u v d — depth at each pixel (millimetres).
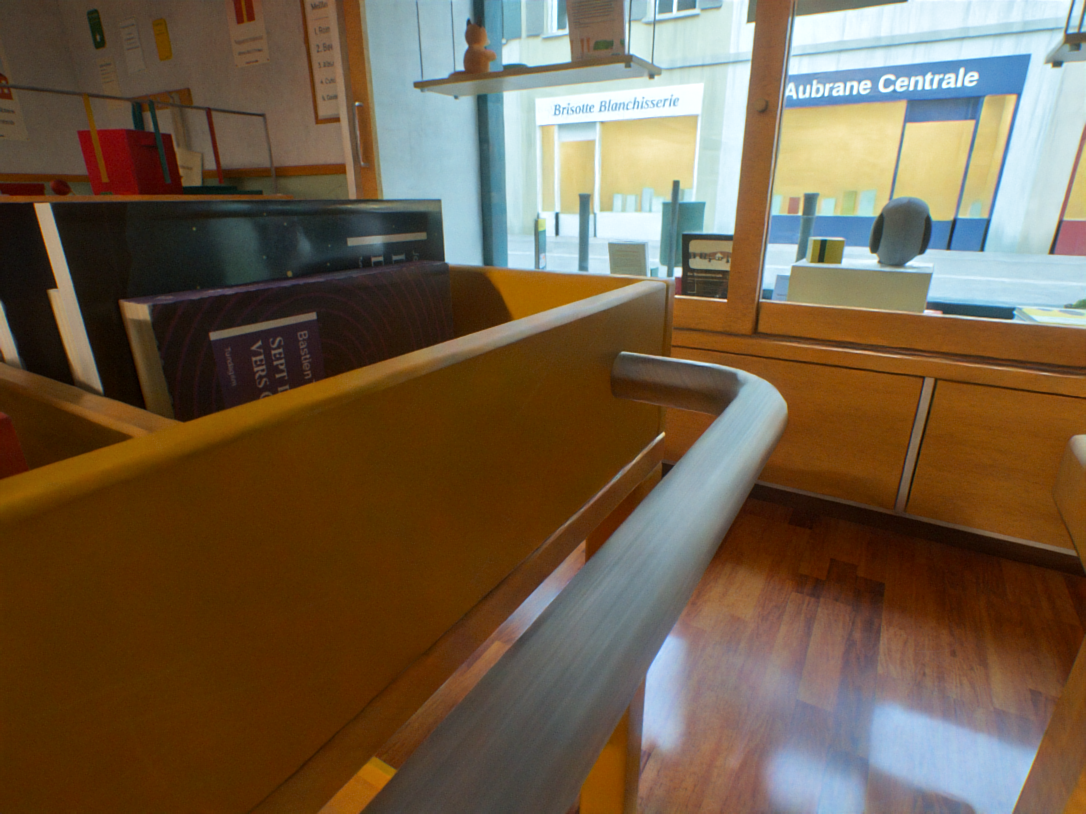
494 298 404
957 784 931
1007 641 1232
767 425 212
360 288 308
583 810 490
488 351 197
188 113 3471
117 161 2653
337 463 149
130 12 3460
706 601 1359
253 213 274
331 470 148
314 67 2860
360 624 167
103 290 228
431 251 382
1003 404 1370
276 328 270
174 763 125
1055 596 1370
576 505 282
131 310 229
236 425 126
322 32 2770
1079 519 199
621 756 446
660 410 368
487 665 1174
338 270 322
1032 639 1237
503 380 208
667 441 1852
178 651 121
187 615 121
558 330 236
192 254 254
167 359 231
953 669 1159
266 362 269
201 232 256
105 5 3561
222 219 262
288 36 2896
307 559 146
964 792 918
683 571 133
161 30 3361
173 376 234
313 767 161
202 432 121
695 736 1018
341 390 149
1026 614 1311
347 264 326
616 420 307
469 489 202
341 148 2944
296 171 3139
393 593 177
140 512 110
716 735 1020
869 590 1395
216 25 3128
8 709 97
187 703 125
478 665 1174
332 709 163
